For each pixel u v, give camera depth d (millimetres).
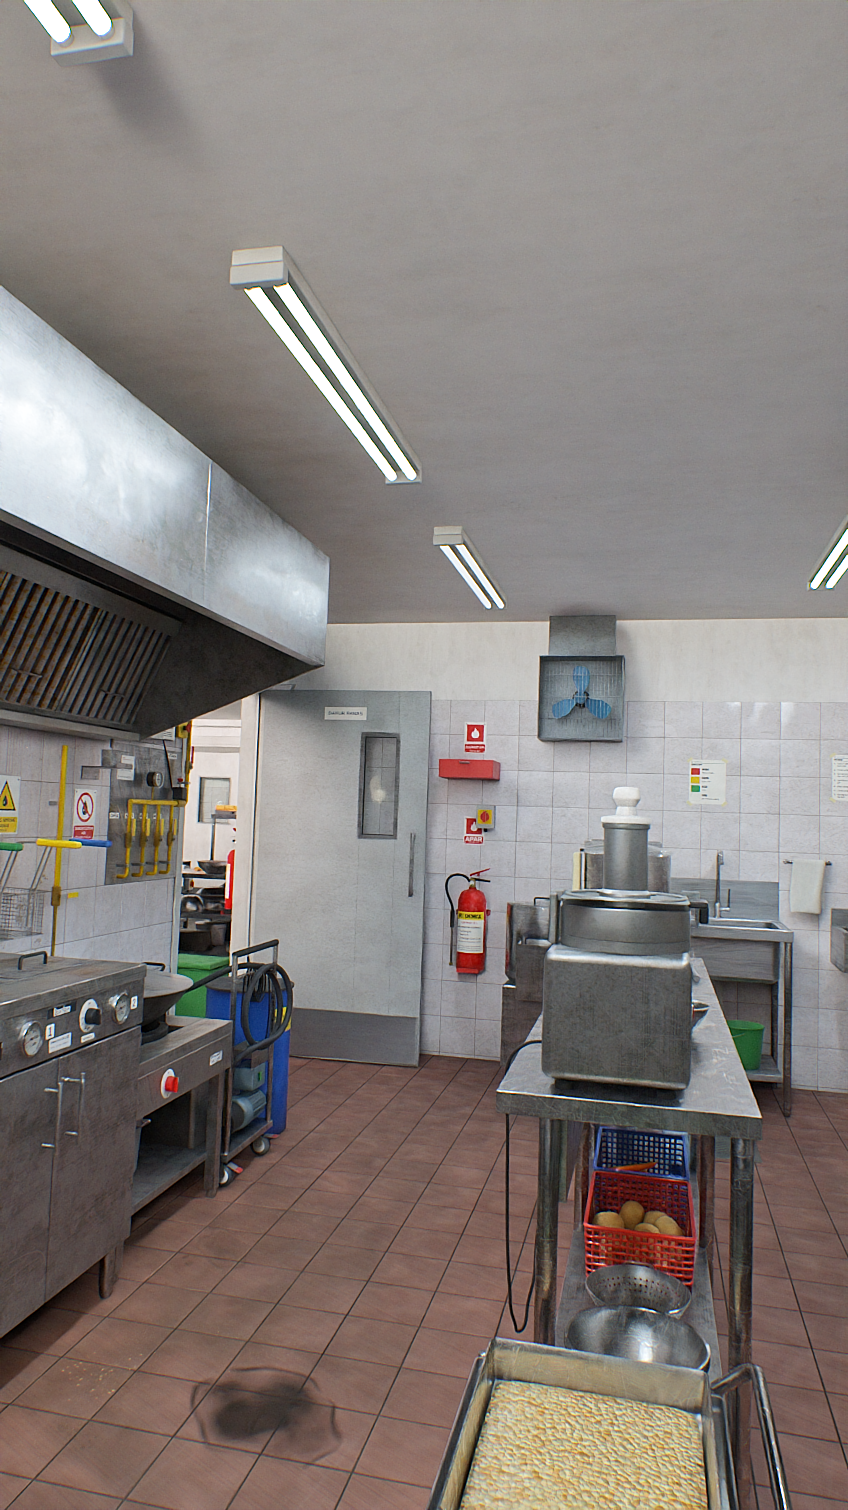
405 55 1459
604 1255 2373
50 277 2110
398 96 1543
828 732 5177
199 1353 2418
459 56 1457
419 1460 2046
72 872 3733
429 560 4333
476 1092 4804
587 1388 1577
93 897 3877
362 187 1770
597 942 1761
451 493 3426
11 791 3364
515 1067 1908
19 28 1434
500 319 2220
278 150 1679
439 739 5664
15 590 2940
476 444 2968
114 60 1489
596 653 5342
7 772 3346
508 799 5546
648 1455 1419
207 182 1771
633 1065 1713
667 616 5324
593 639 5351
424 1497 1935
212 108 1583
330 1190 3492
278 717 5515
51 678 3310
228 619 2891
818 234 1862
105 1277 2669
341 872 5378
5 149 1701
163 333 2342
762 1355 2500
